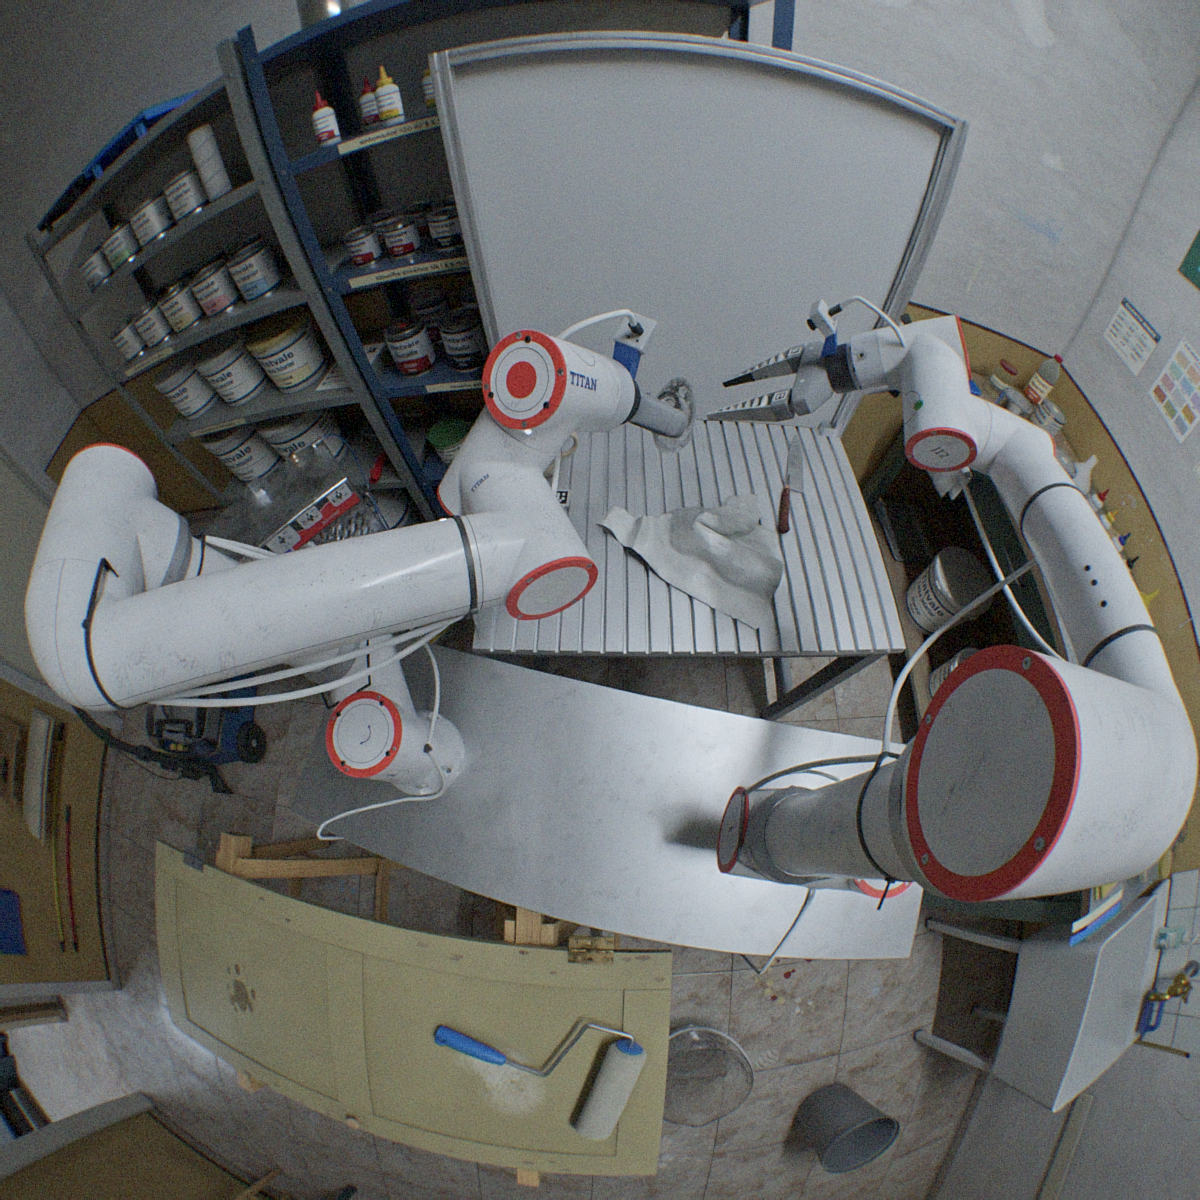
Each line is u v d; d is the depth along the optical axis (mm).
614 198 560
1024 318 858
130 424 1286
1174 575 563
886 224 520
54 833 823
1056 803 96
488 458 359
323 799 672
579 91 384
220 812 1347
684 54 311
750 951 556
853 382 456
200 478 1235
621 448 982
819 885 452
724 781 679
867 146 394
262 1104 712
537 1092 490
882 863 232
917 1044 878
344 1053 495
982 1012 827
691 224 596
